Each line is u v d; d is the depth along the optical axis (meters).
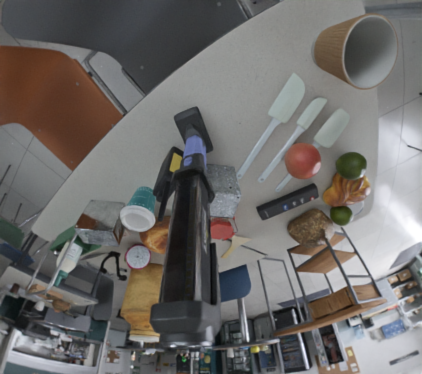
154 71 0.494
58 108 0.529
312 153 0.329
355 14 0.201
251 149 0.388
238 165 0.416
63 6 0.189
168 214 0.523
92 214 0.424
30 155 1.071
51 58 0.380
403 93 0.891
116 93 0.885
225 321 5.870
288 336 4.461
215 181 0.358
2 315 3.068
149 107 0.311
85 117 0.567
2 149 0.993
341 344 3.530
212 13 0.394
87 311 2.523
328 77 0.282
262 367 4.297
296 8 0.207
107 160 0.382
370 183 0.481
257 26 0.229
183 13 0.389
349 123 0.347
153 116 0.324
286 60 0.265
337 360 3.324
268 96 0.309
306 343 4.443
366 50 0.204
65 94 0.500
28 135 0.965
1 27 0.489
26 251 0.966
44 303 1.437
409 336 3.044
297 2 0.200
